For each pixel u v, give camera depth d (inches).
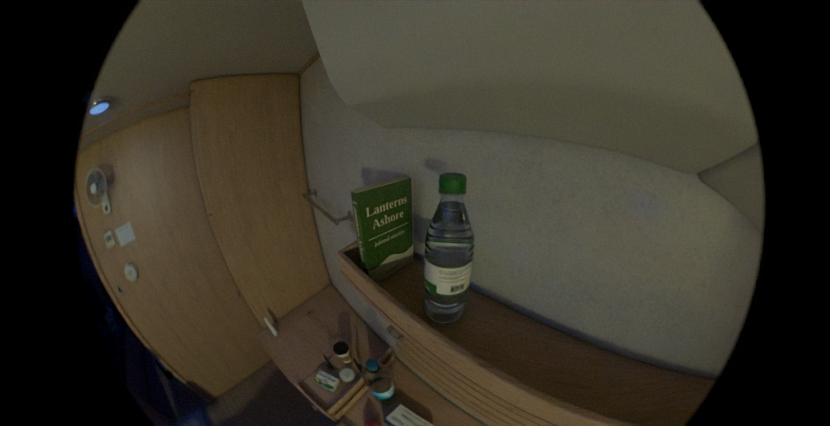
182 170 24.64
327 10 6.76
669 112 2.40
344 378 24.07
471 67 5.73
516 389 5.74
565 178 8.20
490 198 11.50
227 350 33.17
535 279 10.48
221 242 23.63
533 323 10.52
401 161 16.09
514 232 10.90
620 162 6.08
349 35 7.31
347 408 20.41
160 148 18.69
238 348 36.57
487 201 11.69
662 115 2.70
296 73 29.33
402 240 15.76
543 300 10.29
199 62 11.14
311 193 34.25
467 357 7.55
